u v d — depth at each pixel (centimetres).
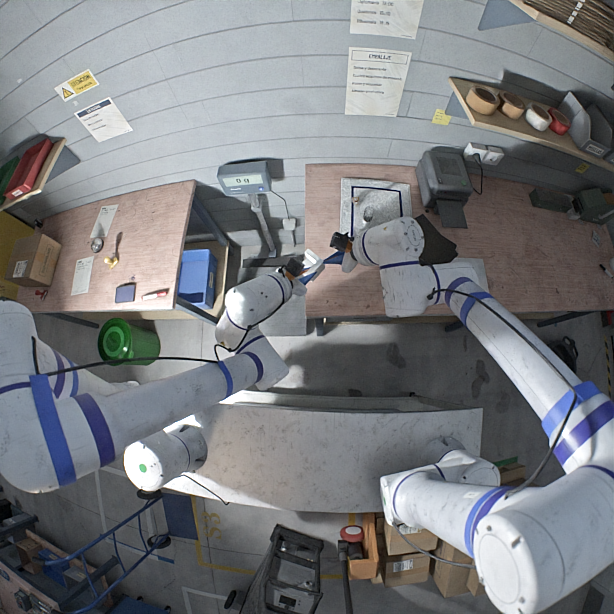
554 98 59.3
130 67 57.5
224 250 186.8
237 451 90.5
